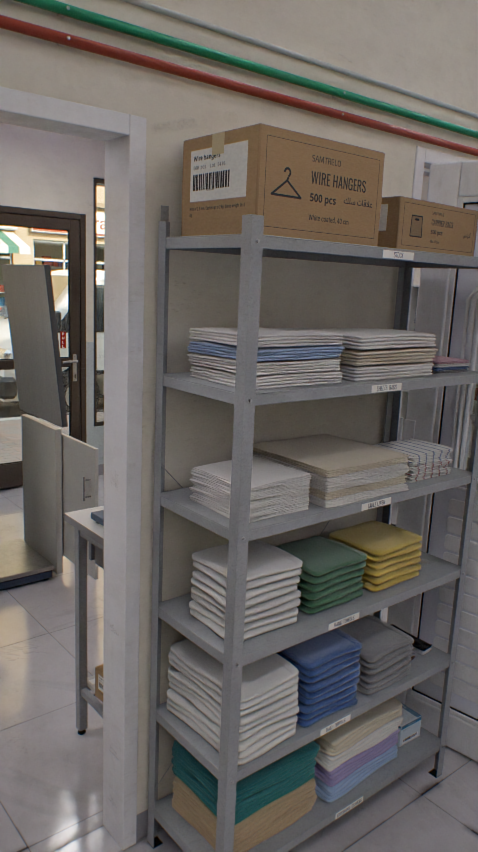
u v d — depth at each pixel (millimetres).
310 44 2010
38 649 3253
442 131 2463
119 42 1643
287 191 1592
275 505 1781
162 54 1719
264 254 2013
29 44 1514
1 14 1467
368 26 2141
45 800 2321
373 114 2227
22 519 4963
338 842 2200
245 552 1673
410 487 2094
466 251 2090
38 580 3986
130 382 1832
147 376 1869
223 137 1609
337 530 2284
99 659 3191
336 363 1820
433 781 2493
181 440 1983
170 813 2106
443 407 2516
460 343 2444
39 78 1541
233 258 1979
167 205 1809
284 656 2040
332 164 1666
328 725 2031
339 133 2149
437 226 1968
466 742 2602
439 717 2670
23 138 5185
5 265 3996
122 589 1963
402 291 2455
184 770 2051
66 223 5522
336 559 2035
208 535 2118
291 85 1994
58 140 5355
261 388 1651
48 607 3668
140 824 2165
